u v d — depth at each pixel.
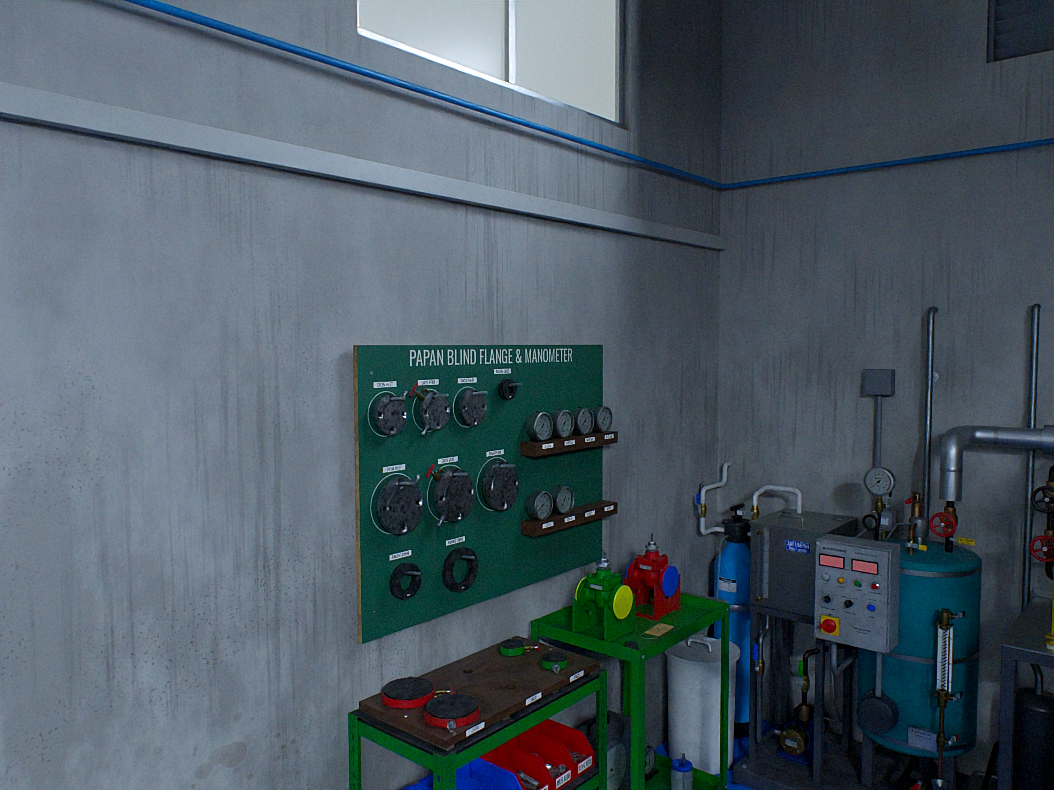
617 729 2.942
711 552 4.046
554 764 2.615
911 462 3.470
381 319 2.393
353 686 2.364
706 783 3.155
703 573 3.990
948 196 3.328
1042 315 3.136
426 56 2.536
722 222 3.980
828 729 3.760
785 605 3.330
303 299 2.186
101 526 1.808
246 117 2.040
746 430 3.951
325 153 2.176
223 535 2.034
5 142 1.639
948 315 3.350
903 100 3.421
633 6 3.341
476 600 2.694
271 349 2.118
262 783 2.145
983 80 3.227
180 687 1.962
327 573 2.279
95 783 1.819
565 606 3.136
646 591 3.193
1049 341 3.126
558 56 3.070
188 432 1.954
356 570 2.356
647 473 3.558
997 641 3.291
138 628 1.879
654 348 3.564
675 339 3.700
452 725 2.149
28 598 1.701
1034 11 3.164
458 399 2.596
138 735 1.889
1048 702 2.975
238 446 2.056
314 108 2.191
